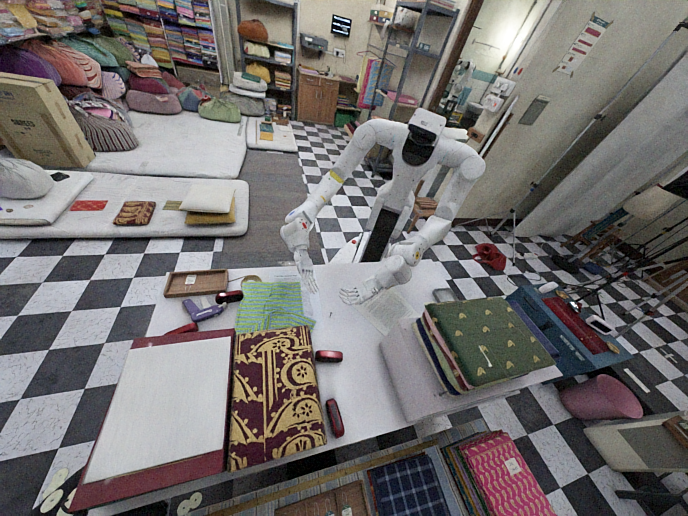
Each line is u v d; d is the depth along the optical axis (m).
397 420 0.712
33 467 0.968
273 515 0.705
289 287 0.962
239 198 2.359
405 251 0.802
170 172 2.479
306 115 4.495
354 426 0.680
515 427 1.445
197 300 0.854
